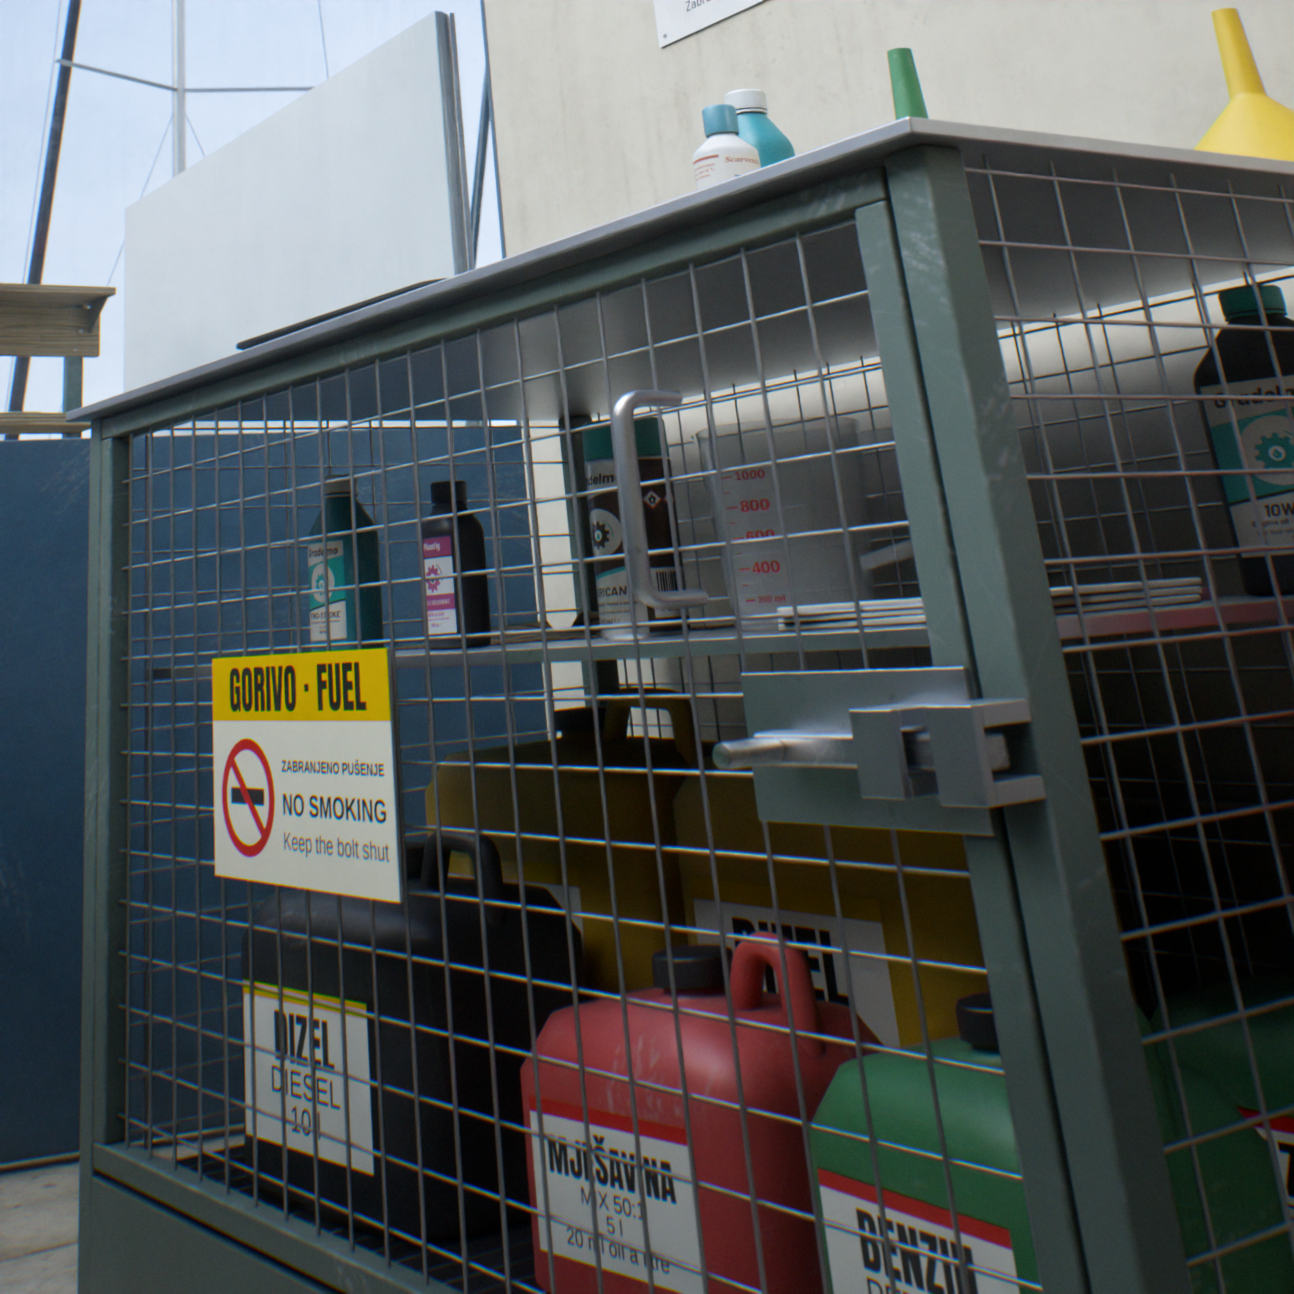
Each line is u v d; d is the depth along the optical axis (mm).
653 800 1078
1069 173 1076
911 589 1803
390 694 1311
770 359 1793
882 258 986
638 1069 1177
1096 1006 805
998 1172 839
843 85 2011
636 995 1282
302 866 1368
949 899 1283
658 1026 1200
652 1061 1173
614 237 1164
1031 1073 820
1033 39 1798
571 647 1227
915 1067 1037
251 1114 1494
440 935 1419
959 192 978
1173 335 1606
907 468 944
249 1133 1491
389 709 1306
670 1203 1124
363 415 2010
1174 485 1578
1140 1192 777
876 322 981
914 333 963
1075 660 1630
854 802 929
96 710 1739
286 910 1538
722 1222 1100
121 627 1756
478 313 1308
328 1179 1397
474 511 1289
